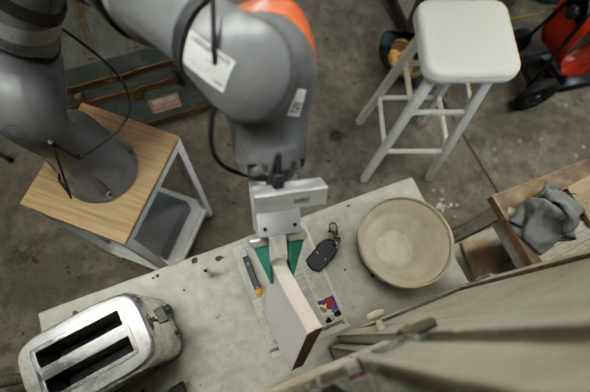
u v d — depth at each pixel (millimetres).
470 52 1160
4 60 648
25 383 609
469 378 162
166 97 1745
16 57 658
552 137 1925
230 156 1889
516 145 1911
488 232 1524
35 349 623
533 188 968
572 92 2005
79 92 1545
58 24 564
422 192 1834
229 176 1857
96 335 699
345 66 2051
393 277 820
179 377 791
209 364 798
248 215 1797
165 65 1556
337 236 866
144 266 1723
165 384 787
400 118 1420
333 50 2083
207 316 828
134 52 1451
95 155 906
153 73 1583
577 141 1919
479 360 184
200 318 826
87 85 1517
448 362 204
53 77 711
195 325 822
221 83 342
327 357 803
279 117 382
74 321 638
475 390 154
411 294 843
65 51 1447
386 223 868
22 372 614
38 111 690
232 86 340
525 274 578
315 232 885
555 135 1929
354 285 848
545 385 124
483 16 1200
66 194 1053
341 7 2173
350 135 1926
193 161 1880
